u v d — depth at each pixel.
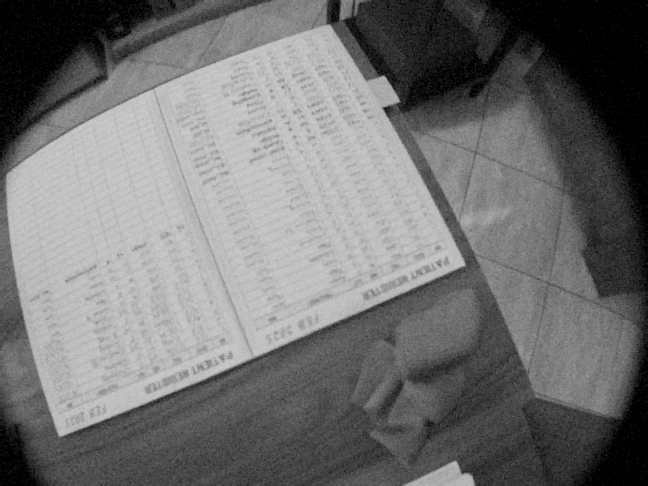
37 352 0.252
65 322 0.255
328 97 0.283
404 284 0.259
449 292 0.269
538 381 0.979
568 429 0.196
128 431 0.254
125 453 0.251
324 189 0.270
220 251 0.263
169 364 0.251
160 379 0.249
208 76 0.288
